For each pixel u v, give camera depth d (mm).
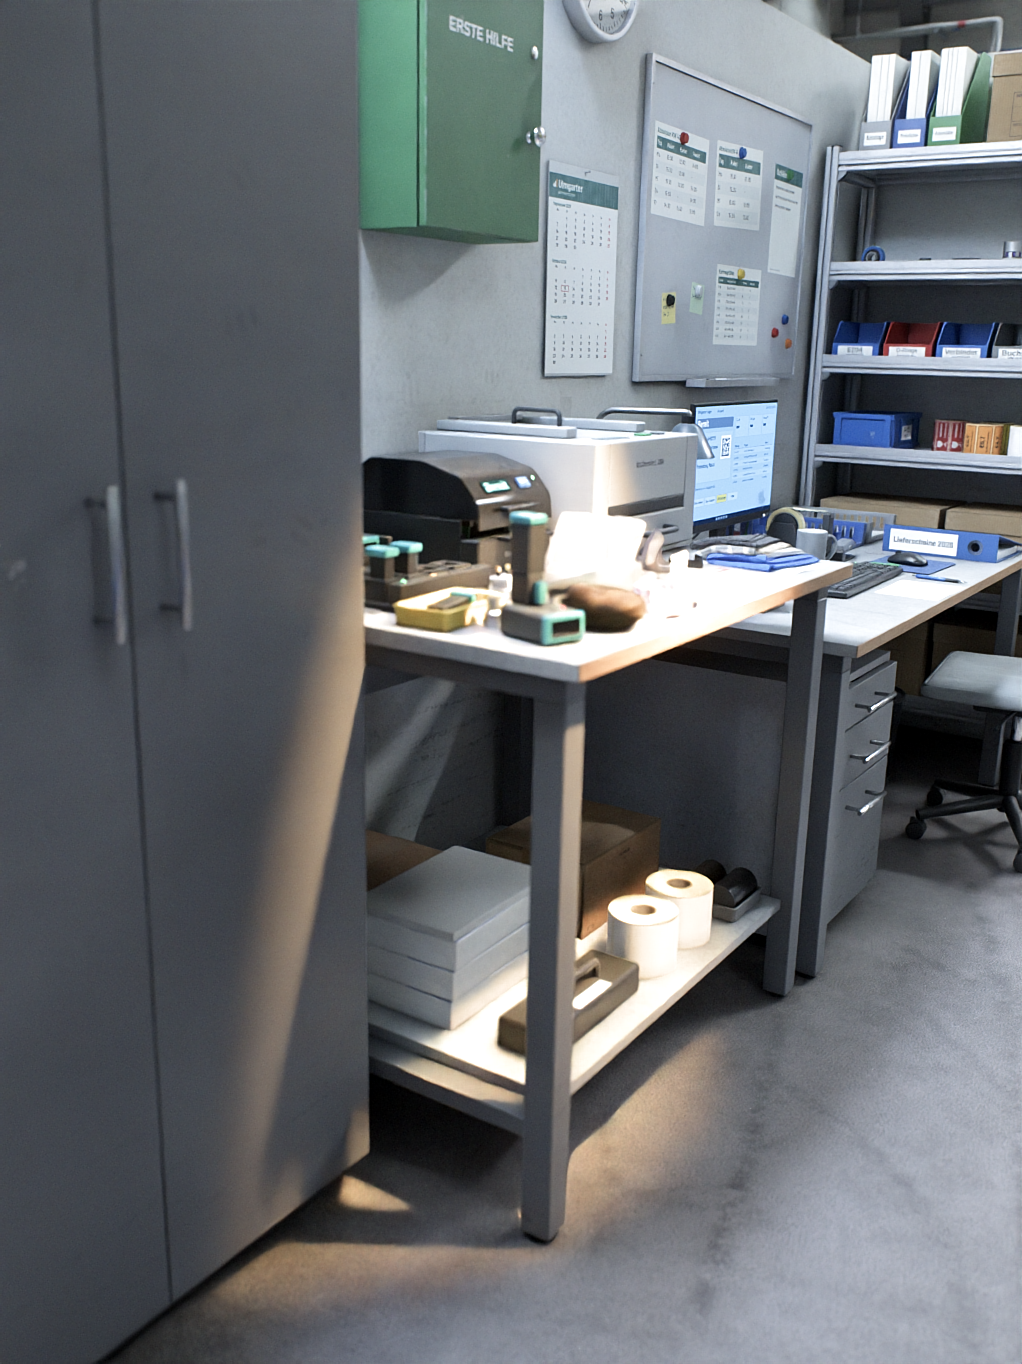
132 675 1429
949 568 3347
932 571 3270
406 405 2439
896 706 4122
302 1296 1757
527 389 2775
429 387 2489
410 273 2386
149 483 1404
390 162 2181
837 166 3876
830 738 2533
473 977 2053
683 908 2298
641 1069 2329
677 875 2388
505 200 2345
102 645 1387
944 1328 1725
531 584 1704
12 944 1352
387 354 2369
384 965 2078
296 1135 1811
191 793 1533
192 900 1564
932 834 3504
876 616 2713
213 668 1530
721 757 2753
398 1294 1765
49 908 1384
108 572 1378
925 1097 2261
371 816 2557
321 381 1605
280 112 1476
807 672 2409
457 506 2073
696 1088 2273
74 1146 1469
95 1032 1468
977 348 3784
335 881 1792
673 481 2441
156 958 1529
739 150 3406
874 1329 1721
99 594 1372
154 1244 1606
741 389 3698
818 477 4331
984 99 3871
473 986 2057
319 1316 1721
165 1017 1557
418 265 2402
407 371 2425
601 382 3032
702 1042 2424
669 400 3336
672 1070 2328
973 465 3843
